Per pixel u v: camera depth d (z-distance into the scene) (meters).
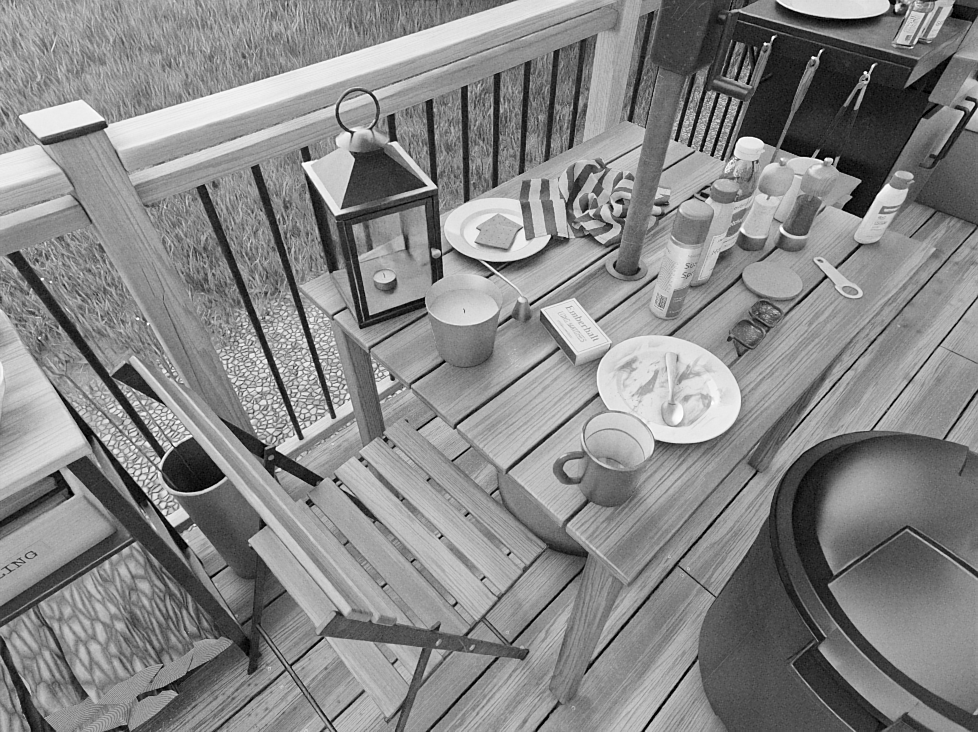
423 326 0.939
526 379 0.867
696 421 0.810
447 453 1.632
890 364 1.879
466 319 0.847
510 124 2.908
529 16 1.227
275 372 1.319
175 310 1.036
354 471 1.069
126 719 1.093
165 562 0.911
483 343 0.846
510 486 1.513
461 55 1.154
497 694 1.237
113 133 0.870
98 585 1.154
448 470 1.063
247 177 2.609
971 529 0.792
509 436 0.798
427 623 0.899
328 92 1.002
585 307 0.974
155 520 1.151
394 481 1.053
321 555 0.565
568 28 1.364
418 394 0.852
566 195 1.156
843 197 1.698
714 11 0.712
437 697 1.232
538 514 1.458
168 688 1.116
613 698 1.235
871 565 0.797
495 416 0.820
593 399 0.855
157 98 3.146
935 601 0.756
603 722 1.206
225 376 1.192
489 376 0.870
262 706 1.220
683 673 1.270
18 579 0.771
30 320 1.977
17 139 2.822
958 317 2.027
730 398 0.827
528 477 0.755
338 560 0.600
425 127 2.935
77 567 0.809
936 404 1.773
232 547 1.265
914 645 0.745
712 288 1.010
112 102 3.132
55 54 3.441
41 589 0.790
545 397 0.844
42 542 0.766
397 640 0.633
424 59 1.099
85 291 2.089
